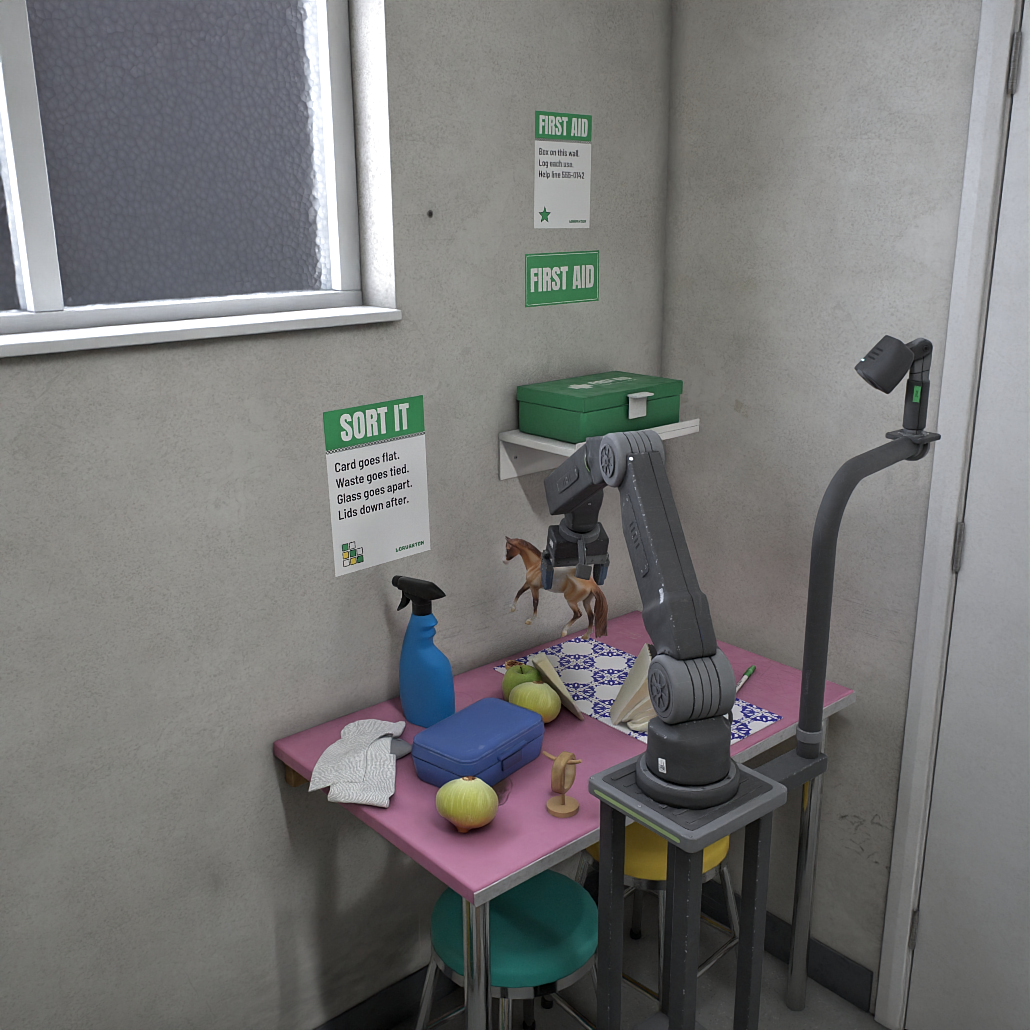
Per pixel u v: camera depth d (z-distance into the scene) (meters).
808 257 2.019
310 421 1.797
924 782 2.035
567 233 2.087
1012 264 1.740
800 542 2.158
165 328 1.601
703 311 2.231
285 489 1.792
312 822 1.978
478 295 1.975
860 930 2.230
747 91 2.051
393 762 1.775
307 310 1.848
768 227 2.073
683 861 1.319
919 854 2.084
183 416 1.647
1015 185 1.712
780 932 2.391
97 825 1.696
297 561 1.838
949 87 1.760
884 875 2.158
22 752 1.591
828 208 1.968
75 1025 1.744
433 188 1.861
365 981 2.151
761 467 2.195
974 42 1.716
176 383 1.629
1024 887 1.934
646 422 2.055
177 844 1.799
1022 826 1.914
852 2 1.858
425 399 1.945
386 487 1.928
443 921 1.857
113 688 1.665
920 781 2.040
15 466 1.499
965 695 1.949
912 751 2.037
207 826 1.830
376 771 1.755
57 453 1.534
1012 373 1.773
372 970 2.157
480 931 1.538
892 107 1.839
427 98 1.815
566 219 2.077
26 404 1.492
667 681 1.332
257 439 1.739
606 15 2.036
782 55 1.980
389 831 1.618
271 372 1.730
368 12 1.760
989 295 1.782
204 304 1.738
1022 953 1.962
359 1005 2.145
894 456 1.526
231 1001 1.941
